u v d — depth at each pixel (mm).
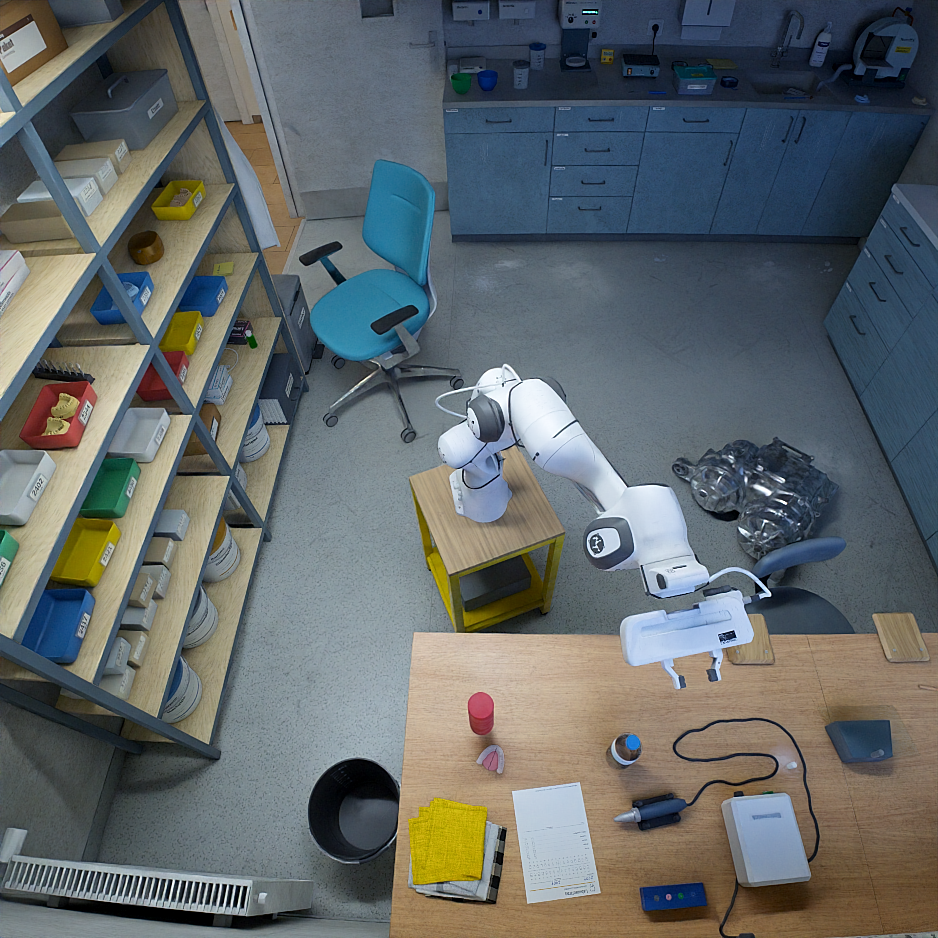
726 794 1220
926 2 2889
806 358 3082
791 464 2374
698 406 2910
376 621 2321
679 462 2542
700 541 2472
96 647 1421
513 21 3216
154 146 1705
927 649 1376
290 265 3730
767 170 3253
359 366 3161
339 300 2652
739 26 3171
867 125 3007
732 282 3473
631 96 3003
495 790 1247
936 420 2253
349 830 1891
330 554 2503
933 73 2892
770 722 1297
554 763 1274
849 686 1337
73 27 1422
